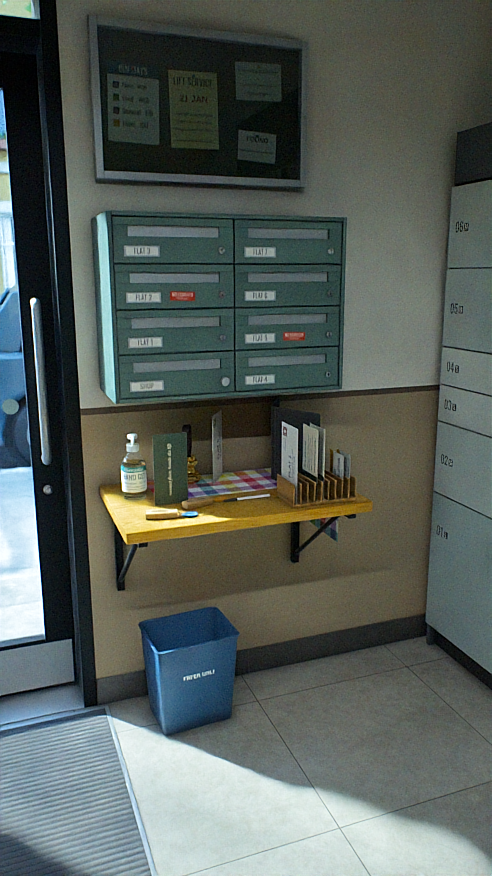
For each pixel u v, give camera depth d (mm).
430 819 1854
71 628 2416
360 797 1933
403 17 2213
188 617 2349
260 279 1959
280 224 1934
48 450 2185
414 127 2308
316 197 2240
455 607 2508
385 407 2502
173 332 1893
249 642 2513
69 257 2012
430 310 2482
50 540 2323
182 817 1864
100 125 1937
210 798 1931
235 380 1988
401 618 2734
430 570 2639
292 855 1741
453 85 2325
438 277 2464
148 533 1800
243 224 1897
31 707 2333
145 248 1817
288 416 2121
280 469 2180
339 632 2641
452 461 2453
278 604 2522
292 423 2115
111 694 2358
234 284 1929
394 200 2339
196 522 1857
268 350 2002
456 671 2545
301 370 2053
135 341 1860
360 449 2503
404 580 2702
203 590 2402
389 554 2650
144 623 2285
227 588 2433
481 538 2337
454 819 1854
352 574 2609
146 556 2299
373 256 2357
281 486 2033
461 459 2405
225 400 2280
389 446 2544
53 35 1876
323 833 1809
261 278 1959
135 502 2023
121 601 2303
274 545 2463
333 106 2195
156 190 2060
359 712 2309
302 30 2110
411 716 2287
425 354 2514
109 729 2220
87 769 2040
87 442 2149
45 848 1759
